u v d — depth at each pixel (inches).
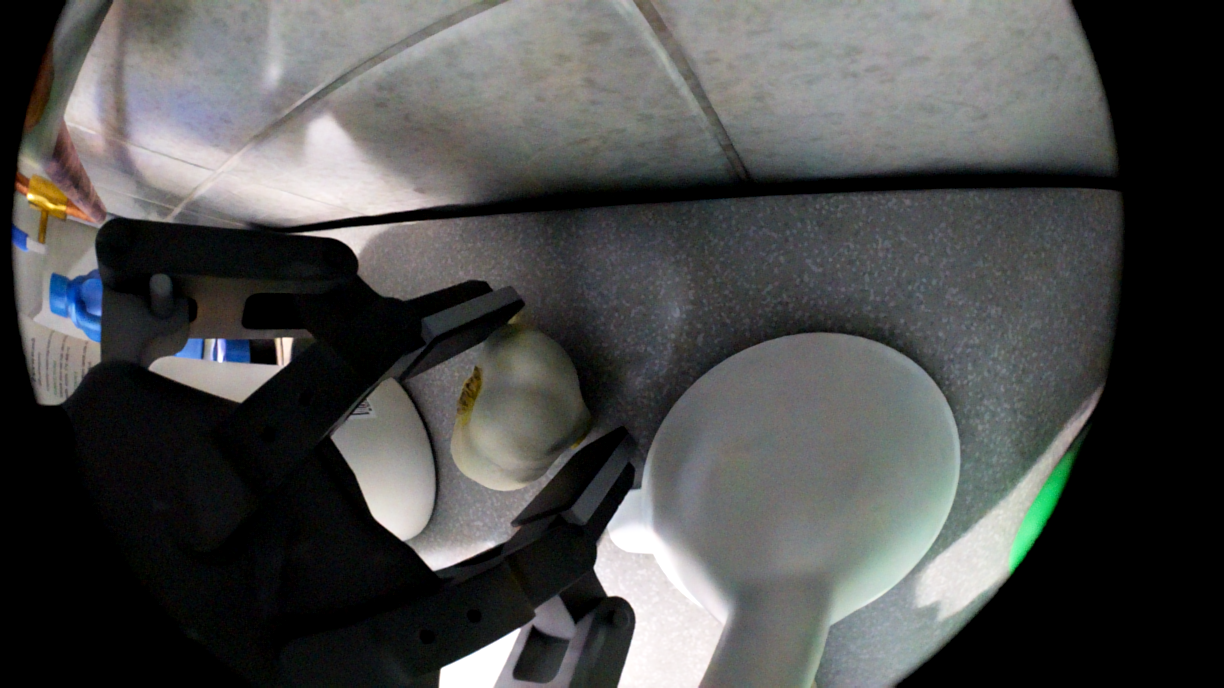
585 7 2.33
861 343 3.33
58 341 2.01
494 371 4.20
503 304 4.40
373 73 3.20
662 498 3.52
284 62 2.88
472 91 3.46
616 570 4.29
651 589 3.99
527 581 2.34
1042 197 2.49
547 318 5.60
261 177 6.40
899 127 3.03
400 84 3.36
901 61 2.17
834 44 2.24
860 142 3.49
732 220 4.57
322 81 3.25
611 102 3.50
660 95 3.29
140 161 5.35
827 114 3.13
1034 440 1.97
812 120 3.28
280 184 6.82
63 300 9.27
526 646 2.44
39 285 15.16
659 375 4.65
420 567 2.05
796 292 4.04
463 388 4.76
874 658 2.00
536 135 4.32
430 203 7.56
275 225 11.92
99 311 11.77
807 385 3.10
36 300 13.57
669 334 4.70
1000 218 2.85
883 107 2.80
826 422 2.66
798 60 2.51
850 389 2.88
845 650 2.37
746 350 3.95
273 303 3.27
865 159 3.83
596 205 7.68
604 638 2.23
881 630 2.23
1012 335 2.56
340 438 4.96
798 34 2.24
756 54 2.55
